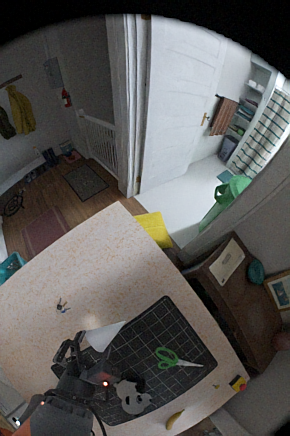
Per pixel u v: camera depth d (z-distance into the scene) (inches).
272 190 11.12
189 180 65.21
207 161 71.45
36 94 32.08
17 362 15.96
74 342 9.58
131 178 50.68
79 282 20.55
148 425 11.39
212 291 22.26
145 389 14.63
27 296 19.99
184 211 59.03
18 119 36.82
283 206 10.71
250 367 17.02
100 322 18.63
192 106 26.06
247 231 20.22
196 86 17.63
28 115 38.57
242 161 55.00
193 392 13.56
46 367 16.08
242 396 10.98
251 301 18.17
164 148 41.82
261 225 16.49
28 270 21.40
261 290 18.52
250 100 21.80
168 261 20.98
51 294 20.07
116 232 22.80
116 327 11.47
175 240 54.90
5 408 10.34
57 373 15.71
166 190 63.01
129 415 12.63
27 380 14.78
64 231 57.91
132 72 13.20
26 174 71.20
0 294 20.09
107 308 19.24
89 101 40.27
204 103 25.06
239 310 17.99
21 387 13.97
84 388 6.22
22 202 61.70
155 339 17.40
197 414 11.18
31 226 59.87
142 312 18.76
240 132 43.22
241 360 20.36
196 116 30.54
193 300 18.93
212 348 16.12
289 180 7.45
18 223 61.44
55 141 67.53
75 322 18.68
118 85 17.54
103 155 59.07
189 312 18.41
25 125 42.35
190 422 10.48
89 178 67.31
